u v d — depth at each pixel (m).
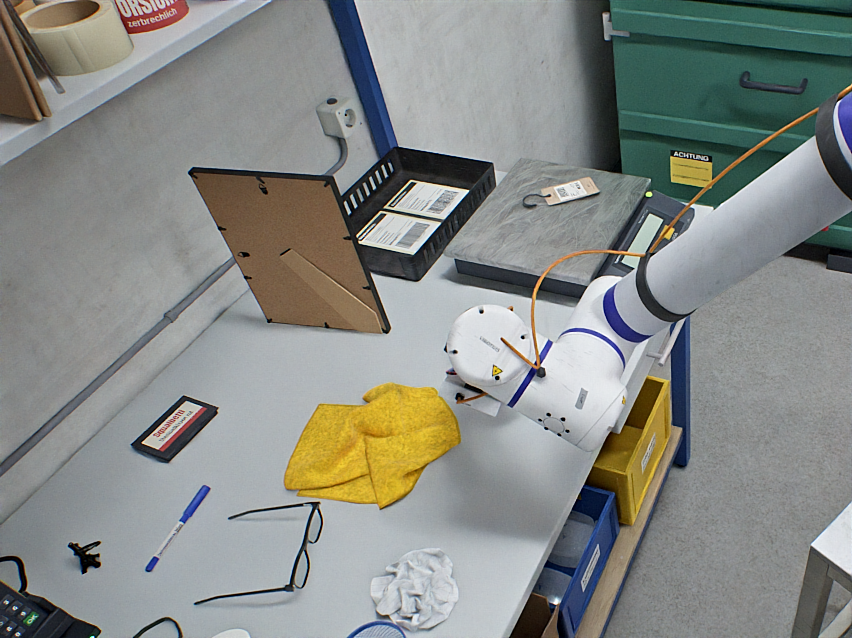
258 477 1.224
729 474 2.236
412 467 1.201
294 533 1.151
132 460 1.256
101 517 1.182
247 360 1.405
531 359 0.964
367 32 1.727
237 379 1.373
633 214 1.576
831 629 1.694
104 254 1.256
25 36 0.820
